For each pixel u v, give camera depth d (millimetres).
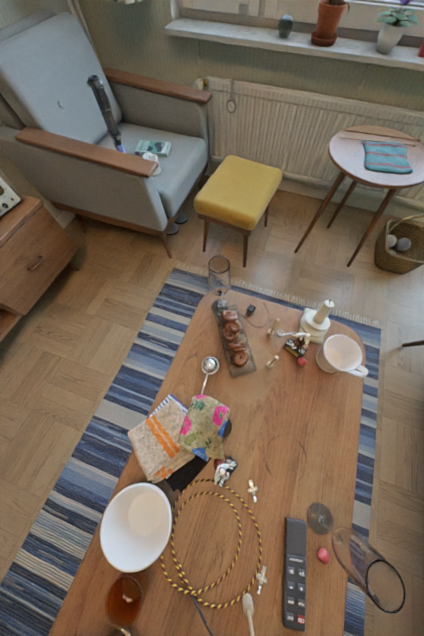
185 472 513
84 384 1094
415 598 791
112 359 1147
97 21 1234
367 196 1553
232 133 1426
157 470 480
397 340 1201
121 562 415
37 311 1261
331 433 559
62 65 972
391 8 896
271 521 486
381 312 1272
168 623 422
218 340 662
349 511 494
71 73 1009
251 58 1161
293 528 468
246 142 1445
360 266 1409
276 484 514
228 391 600
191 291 1318
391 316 1261
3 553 834
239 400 591
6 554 833
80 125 1088
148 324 1227
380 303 1297
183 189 1172
